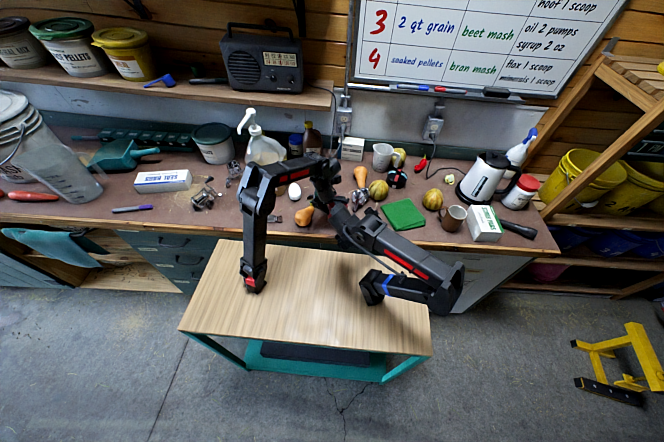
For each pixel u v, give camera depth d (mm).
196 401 1403
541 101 1173
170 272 1392
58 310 1638
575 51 1007
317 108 995
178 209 1068
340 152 1316
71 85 959
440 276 556
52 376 1431
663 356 1748
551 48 1000
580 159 1284
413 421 1420
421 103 1194
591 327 1832
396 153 1221
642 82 866
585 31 957
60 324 1590
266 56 904
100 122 1312
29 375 1426
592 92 1139
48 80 948
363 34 979
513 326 1792
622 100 1164
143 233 1095
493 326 1781
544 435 1430
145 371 1471
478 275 1312
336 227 702
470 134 1314
